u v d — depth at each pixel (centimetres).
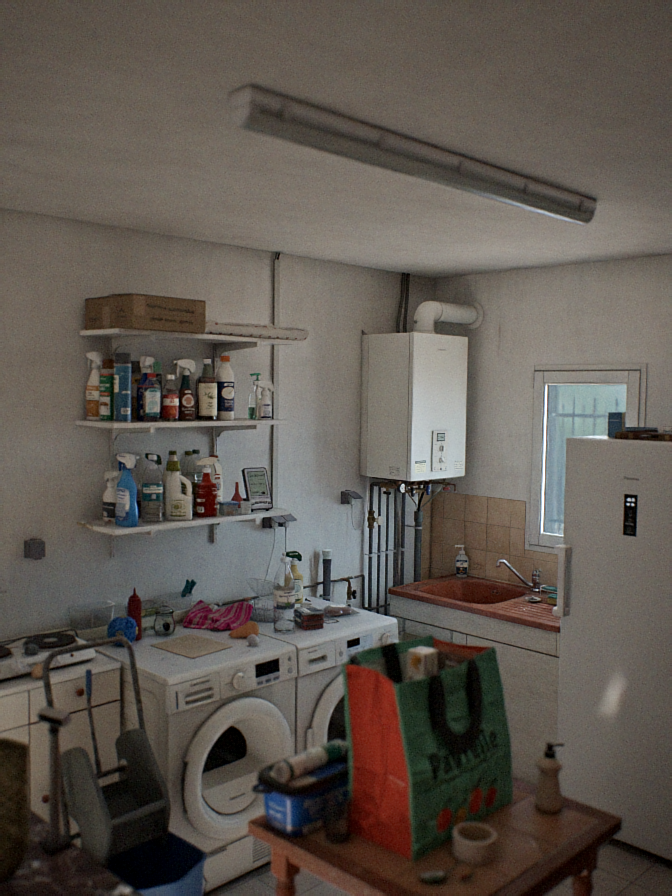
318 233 361.0
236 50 167.8
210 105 200.4
